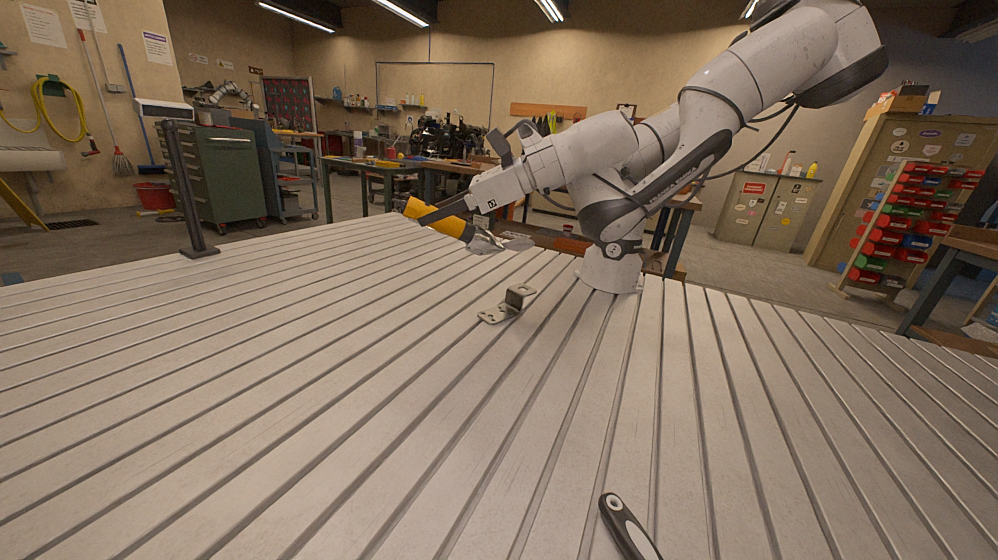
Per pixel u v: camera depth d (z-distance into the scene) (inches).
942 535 12.90
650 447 15.56
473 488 12.86
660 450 15.48
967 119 125.95
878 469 15.65
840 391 21.17
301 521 11.16
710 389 20.04
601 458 15.26
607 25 192.20
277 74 295.49
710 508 13.46
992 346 59.11
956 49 166.50
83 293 22.65
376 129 275.23
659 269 80.88
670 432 16.54
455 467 13.61
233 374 17.13
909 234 115.48
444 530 11.37
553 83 214.30
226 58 259.17
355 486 12.78
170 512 10.97
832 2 17.55
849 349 26.60
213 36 248.57
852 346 27.25
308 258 32.64
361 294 26.79
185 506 11.26
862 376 23.07
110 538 10.12
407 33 248.02
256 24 271.56
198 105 134.45
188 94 243.92
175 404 15.01
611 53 195.50
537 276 34.49
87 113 124.41
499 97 232.30
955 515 13.76
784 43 16.59
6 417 13.46
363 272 30.87
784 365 24.04
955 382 23.55
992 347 58.72
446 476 13.20
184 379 16.45
